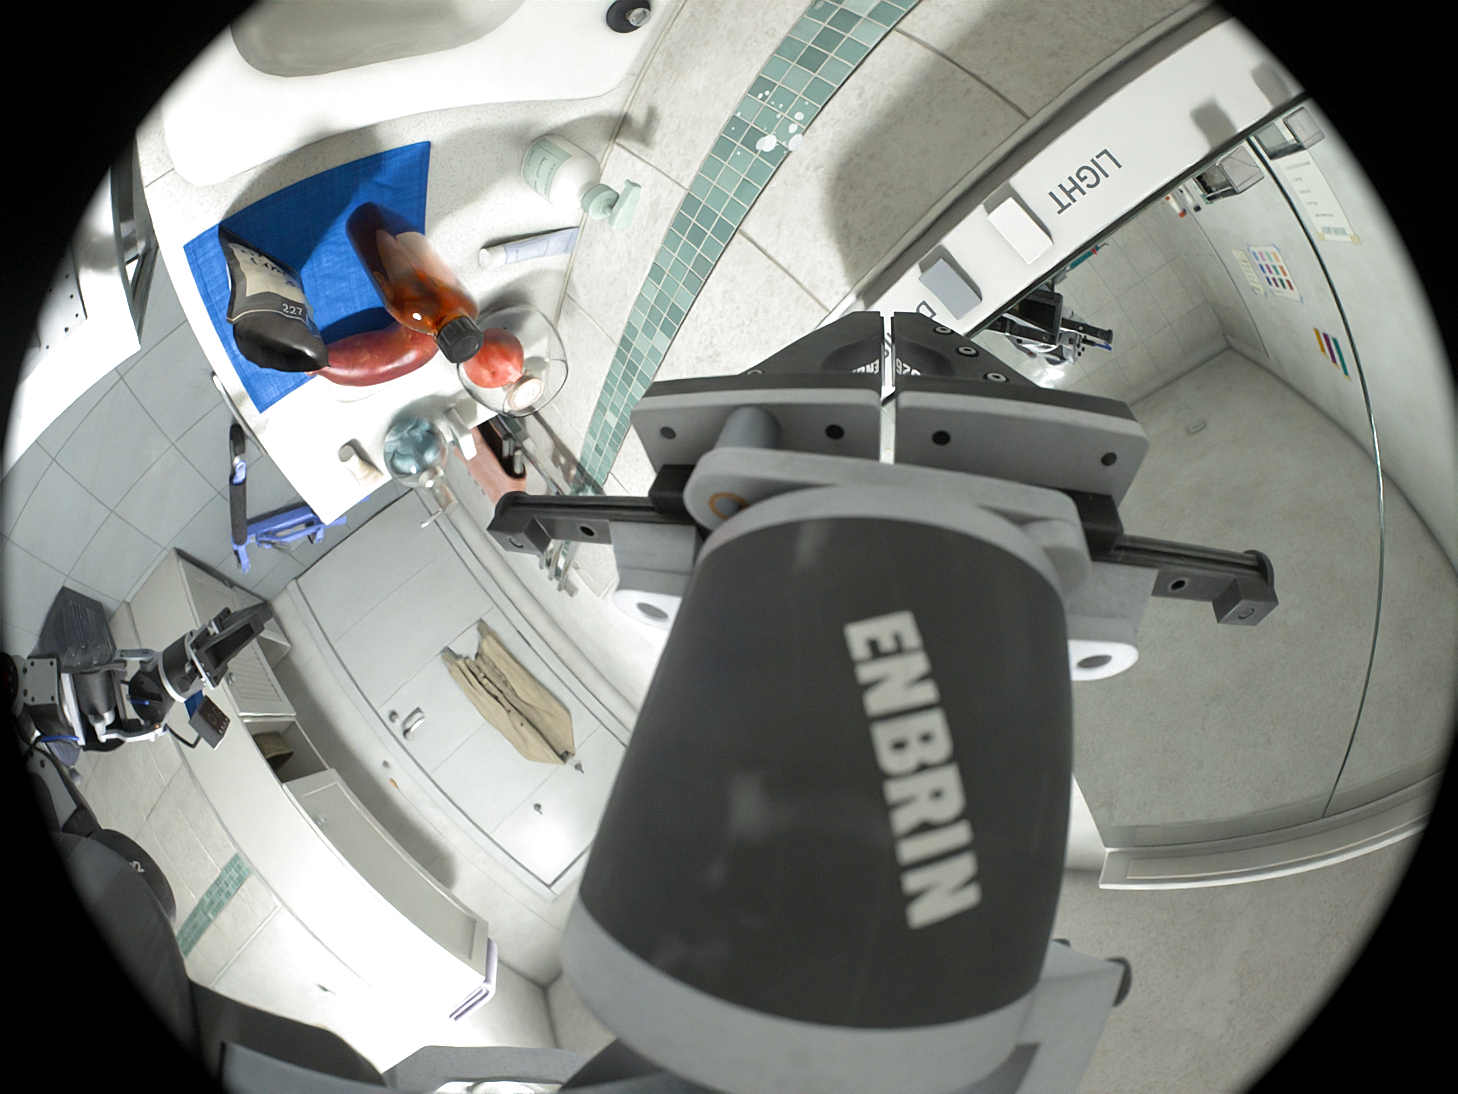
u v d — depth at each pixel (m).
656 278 0.419
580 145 0.289
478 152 0.217
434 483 0.487
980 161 0.175
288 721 0.897
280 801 0.599
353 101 0.075
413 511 1.802
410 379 0.420
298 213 0.125
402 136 0.144
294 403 0.273
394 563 1.684
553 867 1.582
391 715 1.463
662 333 0.471
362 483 0.473
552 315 0.549
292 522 1.062
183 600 0.544
